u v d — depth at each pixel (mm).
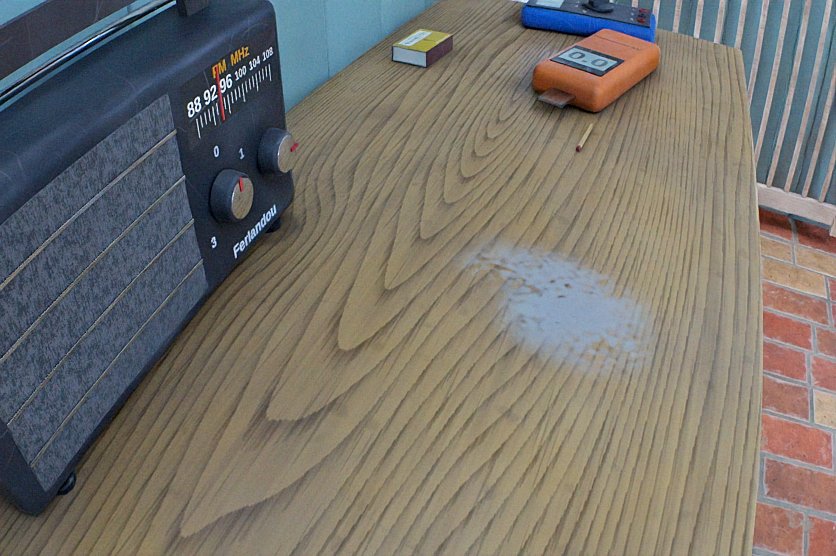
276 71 335
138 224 256
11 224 188
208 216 306
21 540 219
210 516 237
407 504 243
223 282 344
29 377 207
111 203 237
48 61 248
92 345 240
